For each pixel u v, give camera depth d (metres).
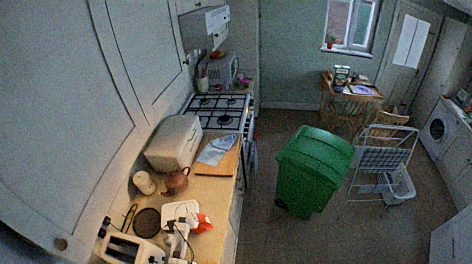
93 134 0.434
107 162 0.497
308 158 1.327
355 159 1.773
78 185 0.372
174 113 1.502
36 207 0.225
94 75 0.409
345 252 1.526
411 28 1.900
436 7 1.521
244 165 1.710
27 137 0.214
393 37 2.062
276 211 1.887
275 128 2.822
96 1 0.323
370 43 2.275
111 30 0.424
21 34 0.142
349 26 2.157
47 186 0.267
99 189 0.448
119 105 0.542
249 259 1.535
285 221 1.804
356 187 2.049
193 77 1.824
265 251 1.589
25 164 0.207
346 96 1.962
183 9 0.860
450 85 1.877
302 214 1.783
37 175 0.240
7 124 0.157
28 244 0.276
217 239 0.848
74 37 0.301
